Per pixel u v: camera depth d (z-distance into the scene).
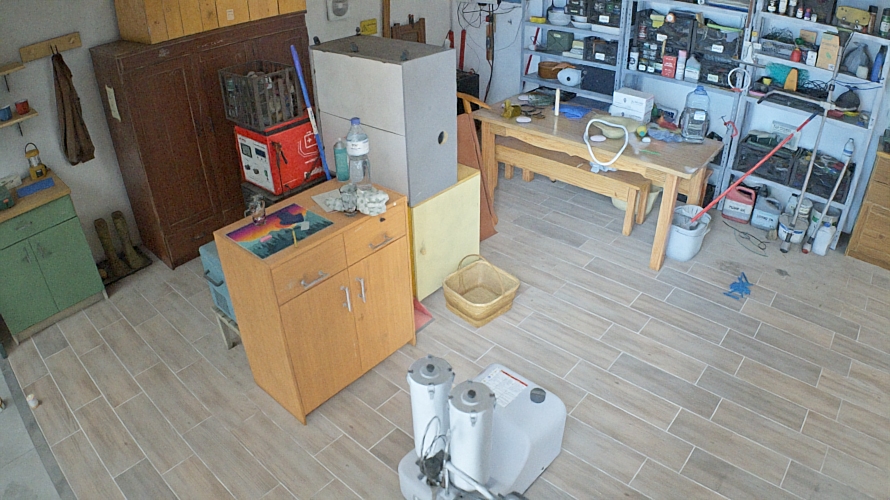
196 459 2.507
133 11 3.217
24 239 3.004
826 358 2.974
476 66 6.089
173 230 3.769
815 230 3.874
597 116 3.929
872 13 3.187
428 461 1.873
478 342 3.223
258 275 2.295
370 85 2.931
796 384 2.821
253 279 2.350
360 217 2.543
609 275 3.762
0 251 2.899
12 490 2.247
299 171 3.412
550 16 4.857
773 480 2.318
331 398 2.865
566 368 3.025
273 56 3.922
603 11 4.598
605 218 4.429
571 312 3.437
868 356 2.956
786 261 3.853
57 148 3.453
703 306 3.445
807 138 4.129
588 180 4.222
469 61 6.123
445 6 5.901
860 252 3.773
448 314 3.445
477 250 3.783
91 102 3.538
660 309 3.435
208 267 2.841
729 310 3.400
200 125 3.666
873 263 3.771
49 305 3.248
